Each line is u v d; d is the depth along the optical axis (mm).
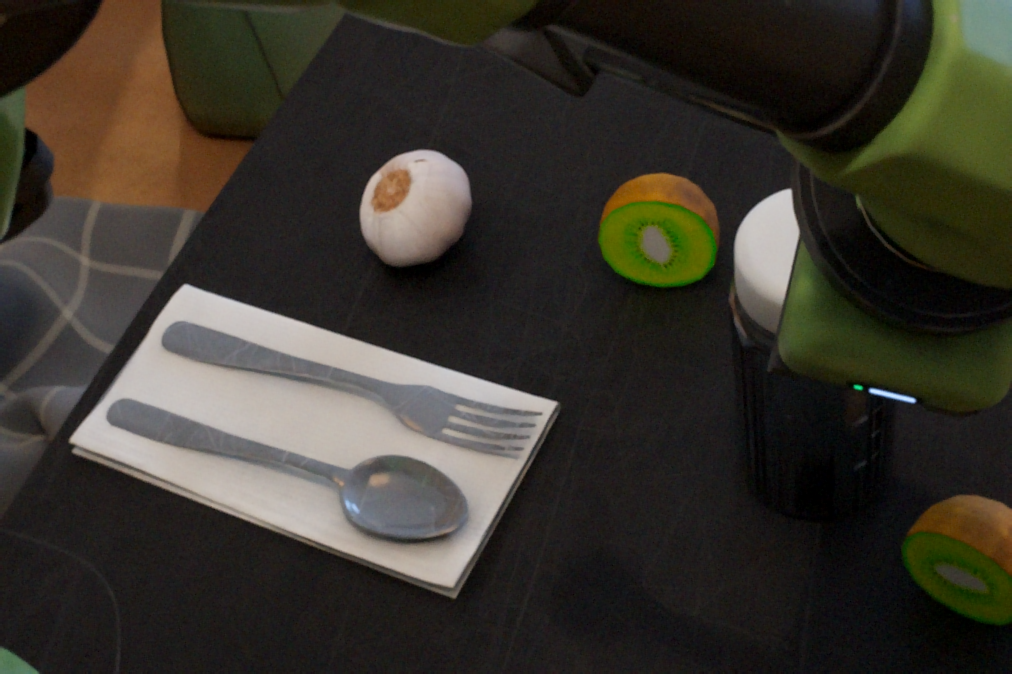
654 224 778
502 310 814
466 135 888
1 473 1101
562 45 399
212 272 857
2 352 1182
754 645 690
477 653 707
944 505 660
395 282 834
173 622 737
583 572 722
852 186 296
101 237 1292
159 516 772
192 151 1350
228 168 1335
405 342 811
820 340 390
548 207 849
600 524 735
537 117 888
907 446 735
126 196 1333
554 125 883
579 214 843
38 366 1205
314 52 1323
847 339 389
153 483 782
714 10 262
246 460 778
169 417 796
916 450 733
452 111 900
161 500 777
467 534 735
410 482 754
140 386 814
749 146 854
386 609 726
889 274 377
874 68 278
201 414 797
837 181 295
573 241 833
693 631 698
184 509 772
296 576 742
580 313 806
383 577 735
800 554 712
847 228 379
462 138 887
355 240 855
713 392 768
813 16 270
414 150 887
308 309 832
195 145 1353
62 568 762
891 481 726
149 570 755
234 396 802
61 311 1217
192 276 857
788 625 693
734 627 696
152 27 1452
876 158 286
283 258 855
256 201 882
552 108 890
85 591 753
